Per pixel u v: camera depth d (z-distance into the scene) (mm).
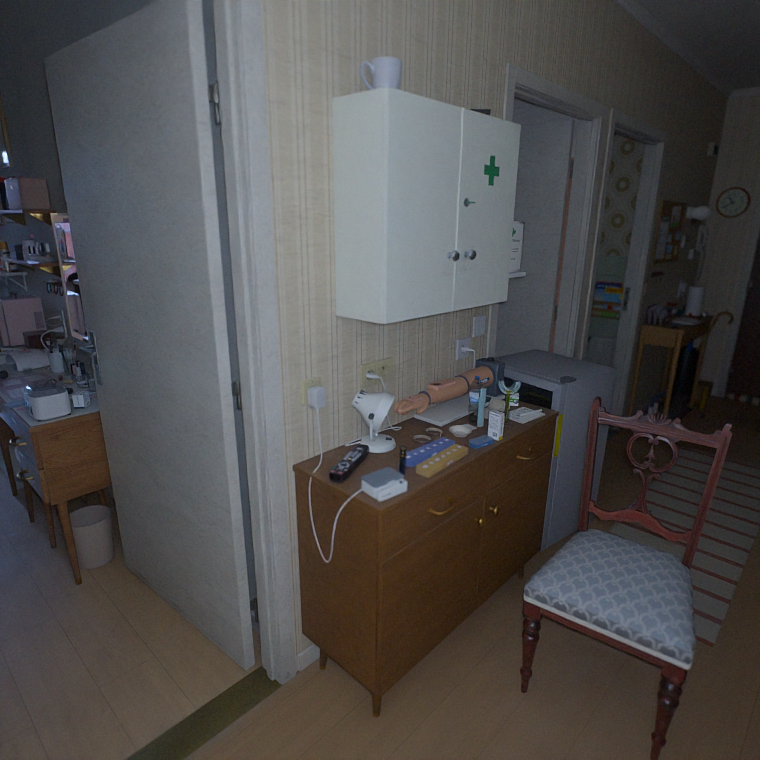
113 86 1478
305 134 1367
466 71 1785
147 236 1545
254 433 1488
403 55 1558
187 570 1907
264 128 1264
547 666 1838
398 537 1425
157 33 1291
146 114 1403
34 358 2683
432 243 1519
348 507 1440
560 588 1570
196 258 1405
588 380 2326
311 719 1631
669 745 1557
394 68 1387
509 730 1602
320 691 1730
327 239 1497
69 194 1825
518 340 3094
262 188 1295
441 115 1429
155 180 1448
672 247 3957
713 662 1858
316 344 1552
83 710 1647
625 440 3781
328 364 1605
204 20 1401
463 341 2115
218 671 1801
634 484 3140
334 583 1572
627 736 1585
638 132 3017
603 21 2425
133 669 1803
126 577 2269
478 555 1812
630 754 1530
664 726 1452
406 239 1432
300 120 1347
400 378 1880
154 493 1939
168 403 1701
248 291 1372
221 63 1244
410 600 1543
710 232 4561
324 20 1334
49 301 3010
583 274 2839
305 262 1457
